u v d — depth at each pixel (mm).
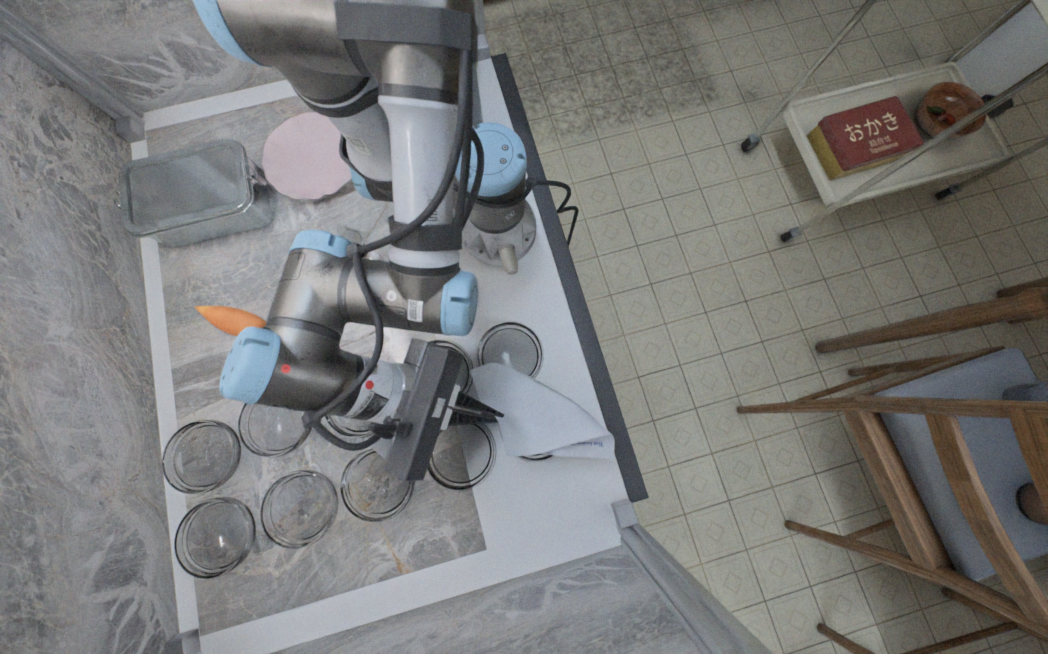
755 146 1487
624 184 1456
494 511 581
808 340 1344
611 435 546
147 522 549
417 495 583
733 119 1509
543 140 1491
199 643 546
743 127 1502
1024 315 783
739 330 1350
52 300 506
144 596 519
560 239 667
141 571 524
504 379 558
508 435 507
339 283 344
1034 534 804
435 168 301
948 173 1214
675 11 1605
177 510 581
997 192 1451
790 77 1545
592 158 1476
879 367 1204
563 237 668
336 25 249
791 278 1386
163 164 610
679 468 1263
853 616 1182
